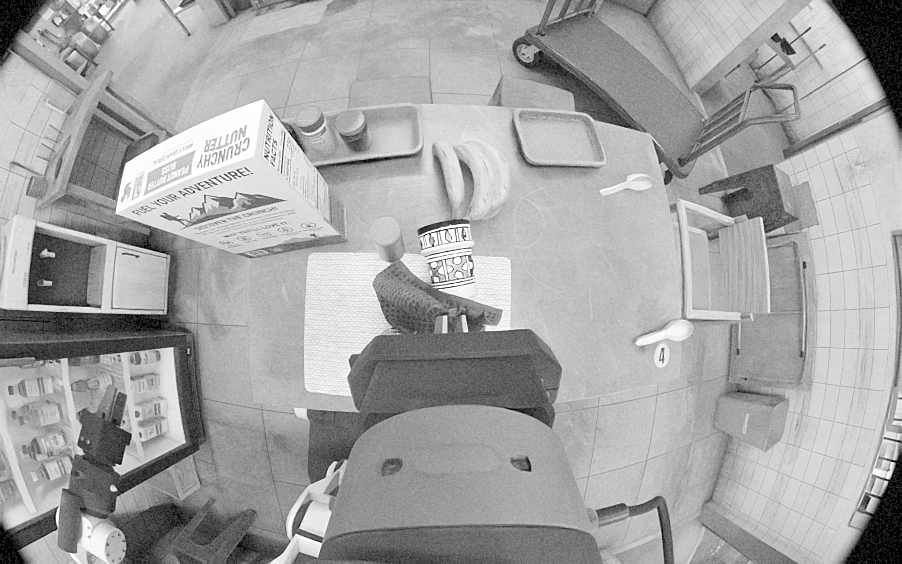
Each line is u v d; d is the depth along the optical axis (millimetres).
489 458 65
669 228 507
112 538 130
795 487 501
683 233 559
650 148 522
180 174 183
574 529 51
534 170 507
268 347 472
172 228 264
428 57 1302
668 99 1018
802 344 699
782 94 1247
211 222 283
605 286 494
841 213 427
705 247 682
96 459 181
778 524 490
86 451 171
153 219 225
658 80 1028
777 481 652
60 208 531
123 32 1387
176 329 1162
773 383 873
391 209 495
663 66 1377
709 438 1178
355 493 65
